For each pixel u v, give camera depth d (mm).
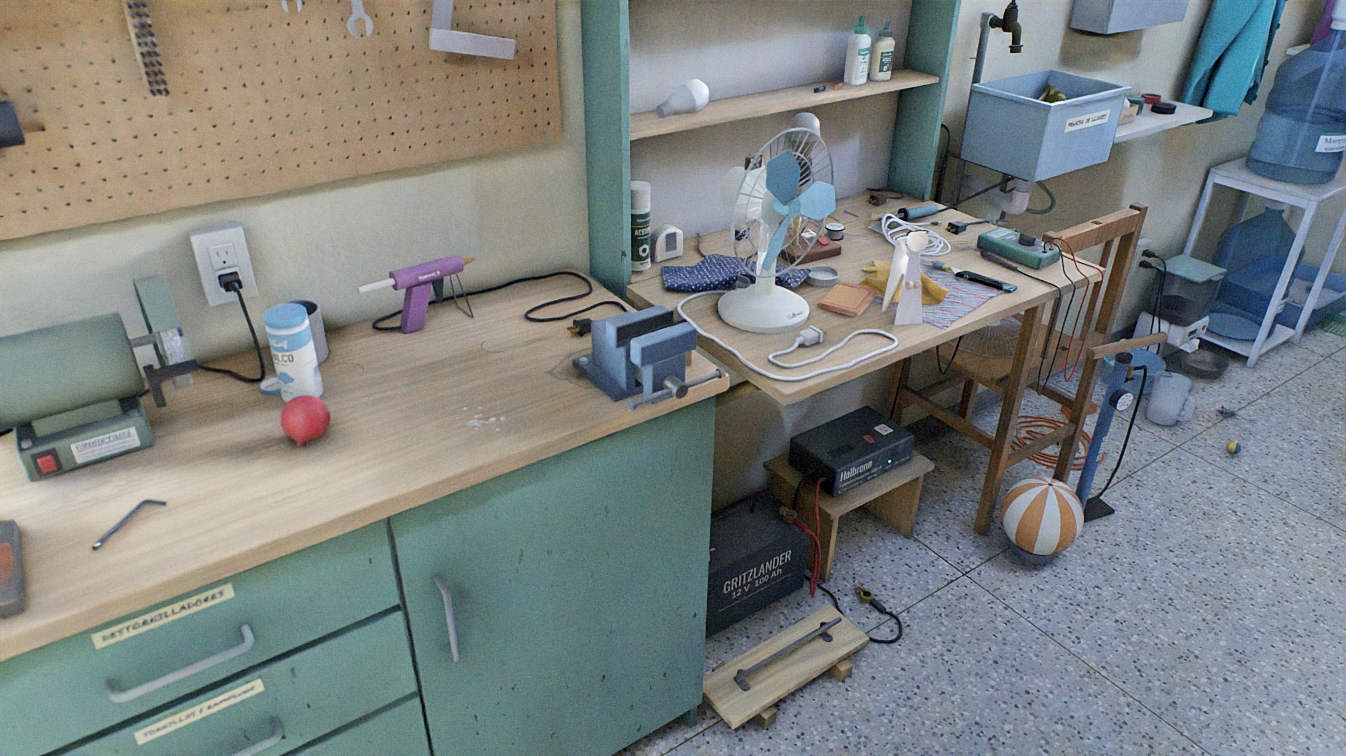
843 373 1470
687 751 1873
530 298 1676
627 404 1285
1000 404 3024
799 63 1904
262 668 1206
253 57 1300
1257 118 3250
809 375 1446
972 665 2078
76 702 1069
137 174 1279
